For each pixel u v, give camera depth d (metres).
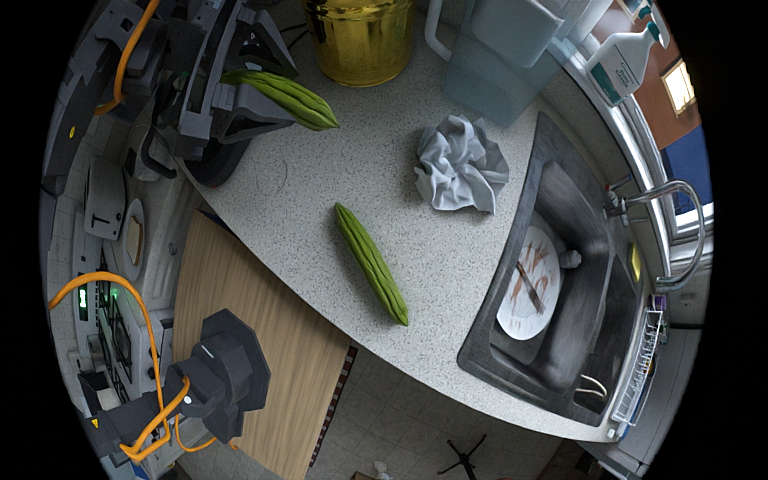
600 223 0.333
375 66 0.325
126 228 0.329
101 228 0.239
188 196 0.474
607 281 0.312
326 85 0.371
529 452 1.005
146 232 0.342
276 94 0.179
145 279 0.329
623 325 0.338
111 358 0.272
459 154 0.316
